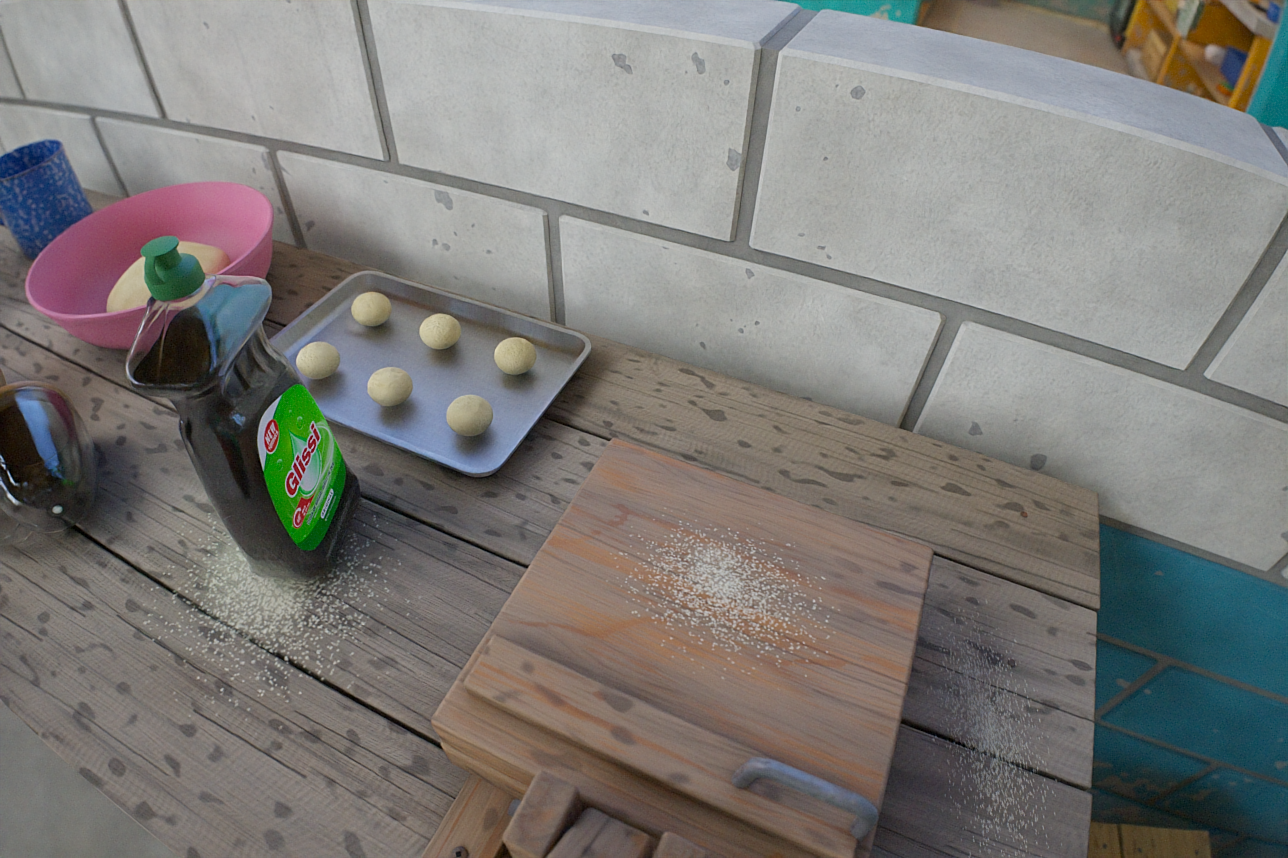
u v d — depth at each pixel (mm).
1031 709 454
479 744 357
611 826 306
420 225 777
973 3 5014
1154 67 3960
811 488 590
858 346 638
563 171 646
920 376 634
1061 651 484
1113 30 4591
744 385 679
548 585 423
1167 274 472
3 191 753
